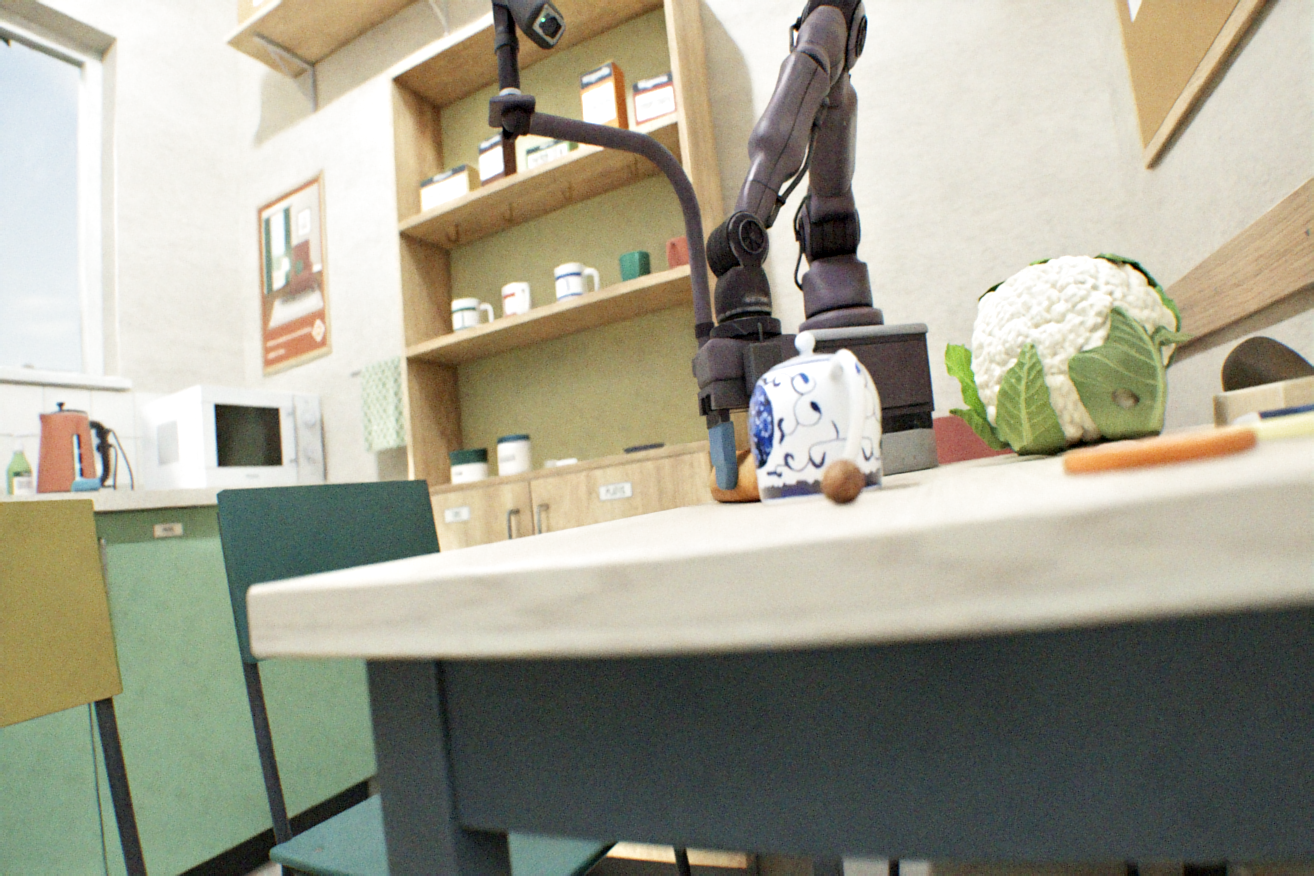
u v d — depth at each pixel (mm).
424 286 2021
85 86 2219
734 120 1782
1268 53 744
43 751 1370
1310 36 654
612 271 1900
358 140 2364
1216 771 206
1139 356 530
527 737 321
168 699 1645
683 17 1658
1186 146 1036
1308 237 690
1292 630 197
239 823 1774
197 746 1698
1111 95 1392
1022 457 775
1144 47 1114
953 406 1556
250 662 816
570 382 1954
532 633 265
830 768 261
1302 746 195
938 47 1564
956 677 242
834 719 261
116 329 2181
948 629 204
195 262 2460
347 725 2160
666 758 291
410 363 1935
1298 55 682
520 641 267
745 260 659
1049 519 191
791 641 225
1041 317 580
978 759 239
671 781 290
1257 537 168
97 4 2166
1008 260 1503
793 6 1713
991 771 237
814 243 1024
